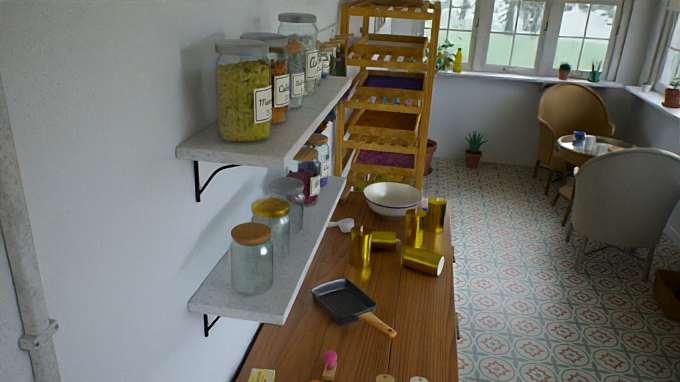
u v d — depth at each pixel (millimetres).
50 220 606
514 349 2817
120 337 785
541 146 4906
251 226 1043
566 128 5108
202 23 950
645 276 3495
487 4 5114
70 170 632
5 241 538
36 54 557
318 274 1803
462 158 5674
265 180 1452
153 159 827
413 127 2660
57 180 611
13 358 571
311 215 1391
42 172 585
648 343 2912
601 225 3430
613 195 3309
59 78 596
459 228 4135
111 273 743
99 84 670
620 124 5282
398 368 1391
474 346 2825
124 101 730
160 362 926
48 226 604
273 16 1367
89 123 658
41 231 593
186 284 1001
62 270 636
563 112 5071
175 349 983
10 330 562
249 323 1445
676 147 4207
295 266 1150
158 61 810
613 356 2798
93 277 701
